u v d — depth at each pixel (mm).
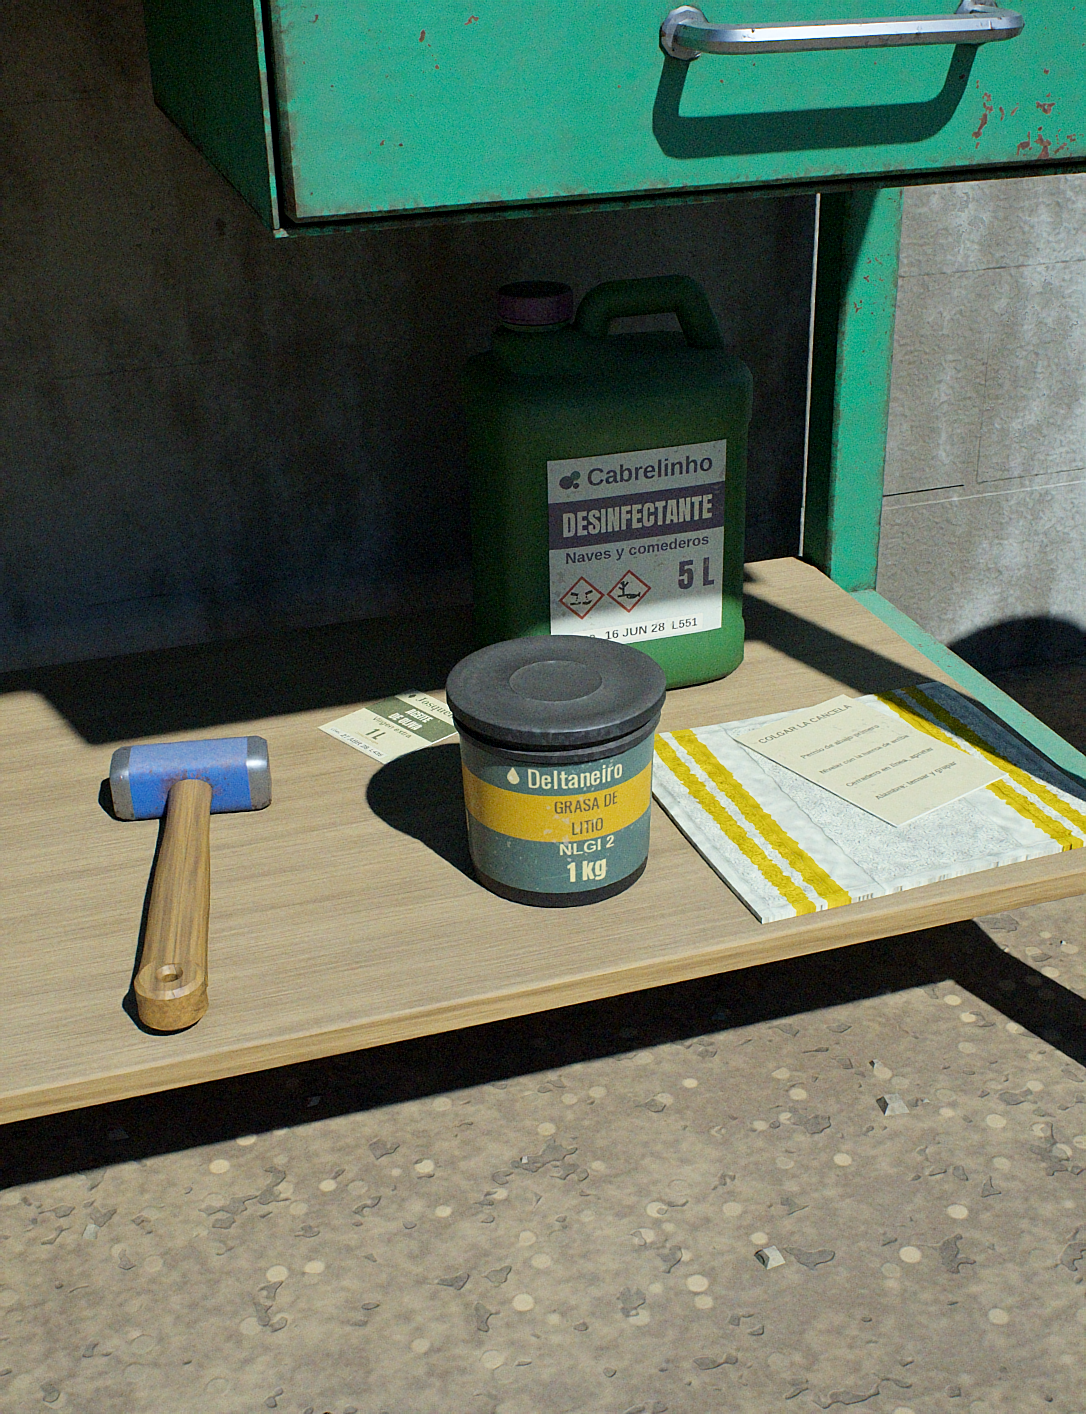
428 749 1154
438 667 1269
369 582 1414
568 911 976
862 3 732
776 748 1132
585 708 939
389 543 1404
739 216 1373
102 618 1356
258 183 725
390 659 1283
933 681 1230
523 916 973
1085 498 1601
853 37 692
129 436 1298
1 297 1225
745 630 1316
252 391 1313
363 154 695
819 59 737
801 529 1520
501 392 1107
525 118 709
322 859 1032
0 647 1340
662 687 957
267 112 684
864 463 1380
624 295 1139
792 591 1382
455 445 1384
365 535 1394
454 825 1064
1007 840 1026
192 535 1348
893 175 790
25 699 1236
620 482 1133
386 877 1012
